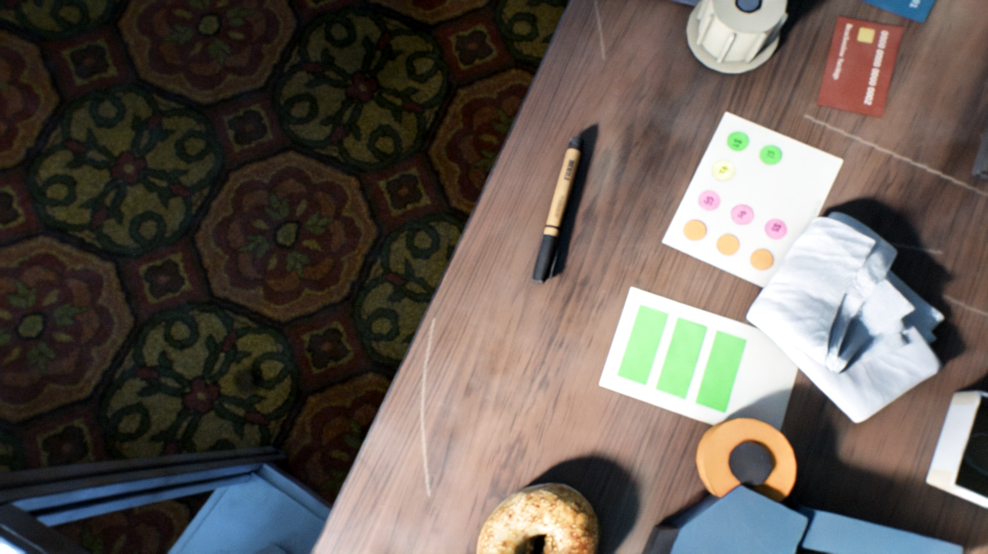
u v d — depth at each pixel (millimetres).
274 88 1439
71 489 695
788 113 616
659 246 596
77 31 1470
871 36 627
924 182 601
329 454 1294
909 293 581
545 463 563
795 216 597
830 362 541
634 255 595
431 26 1459
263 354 1333
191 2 1480
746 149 610
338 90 1436
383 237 1373
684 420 567
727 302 585
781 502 553
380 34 1458
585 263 595
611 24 637
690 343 578
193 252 1375
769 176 605
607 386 573
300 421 1307
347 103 1430
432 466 565
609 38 635
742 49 601
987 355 572
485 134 1410
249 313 1349
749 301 585
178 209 1393
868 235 574
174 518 1279
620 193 606
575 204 605
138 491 836
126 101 1440
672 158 611
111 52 1461
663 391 571
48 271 1374
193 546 1125
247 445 1301
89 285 1367
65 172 1412
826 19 633
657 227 599
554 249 587
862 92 618
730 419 554
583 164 612
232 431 1306
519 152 616
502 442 567
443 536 554
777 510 520
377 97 1431
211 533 1128
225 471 1028
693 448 563
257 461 1137
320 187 1396
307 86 1439
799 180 604
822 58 625
